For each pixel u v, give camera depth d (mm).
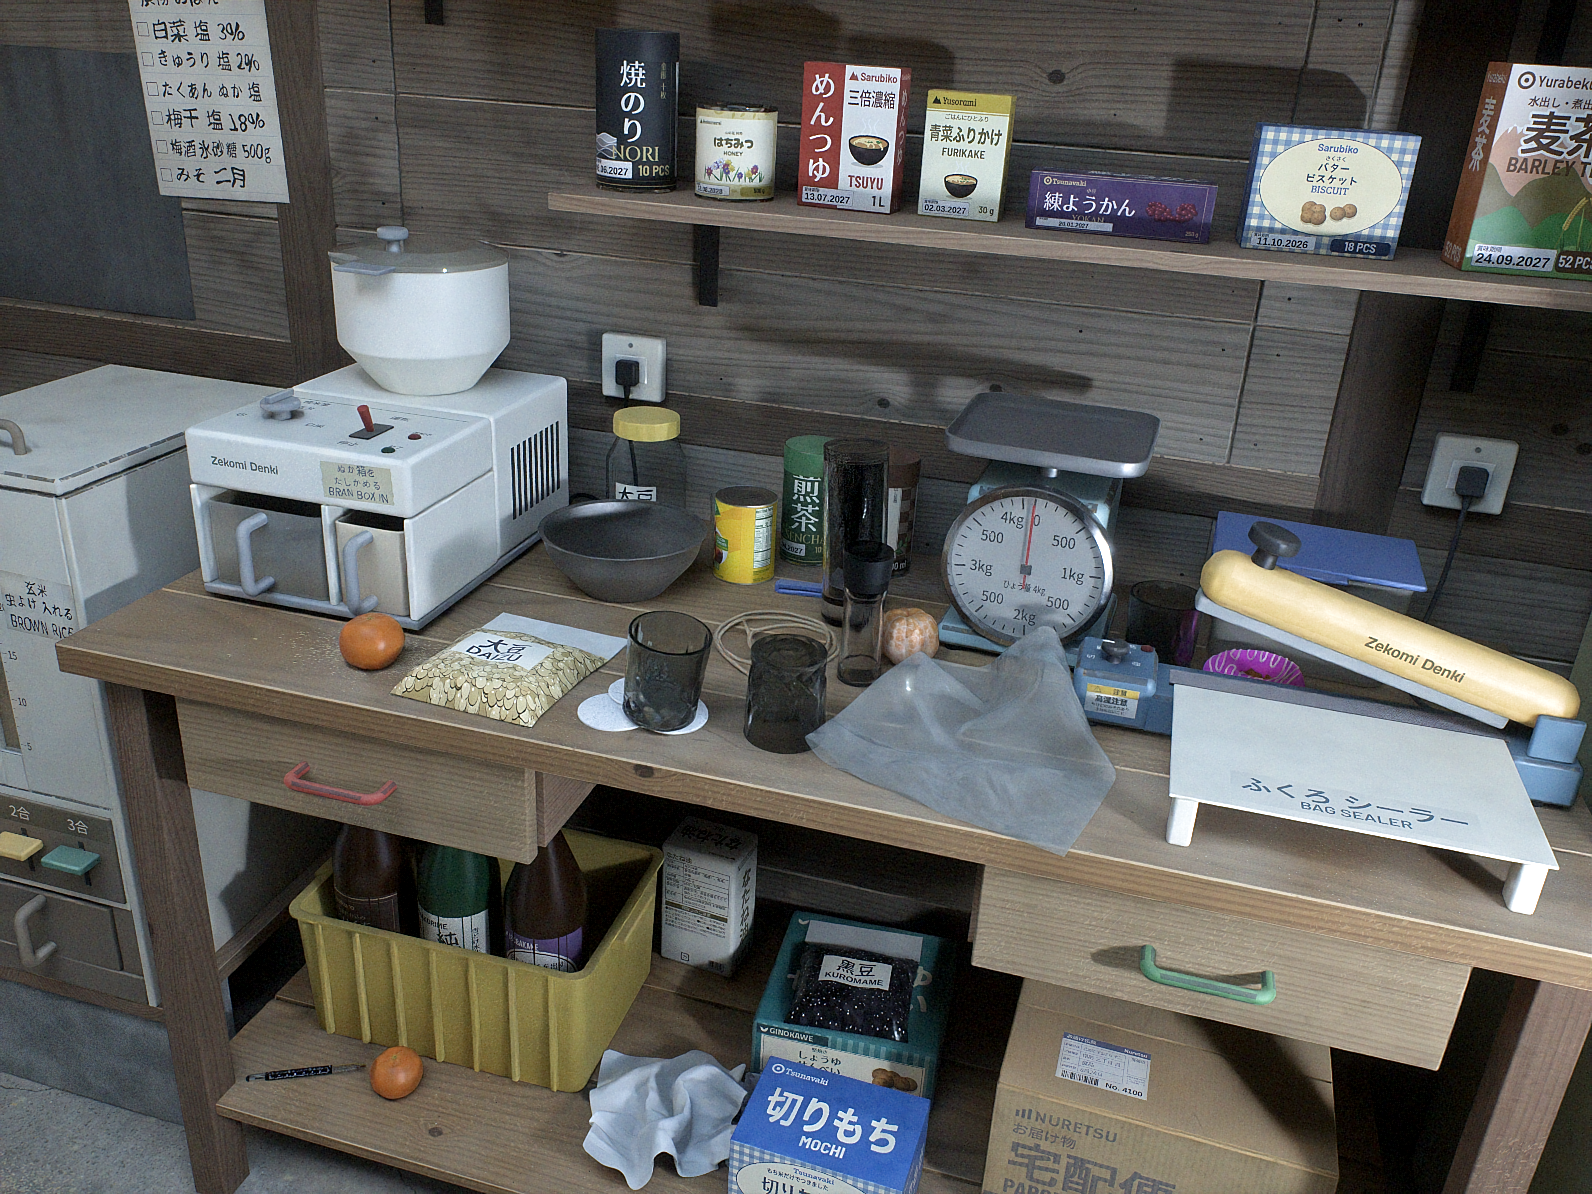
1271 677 1383
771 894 2000
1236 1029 1542
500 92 1644
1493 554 1519
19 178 1887
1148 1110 1418
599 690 1316
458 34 1631
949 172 1410
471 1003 1628
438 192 1718
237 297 1864
